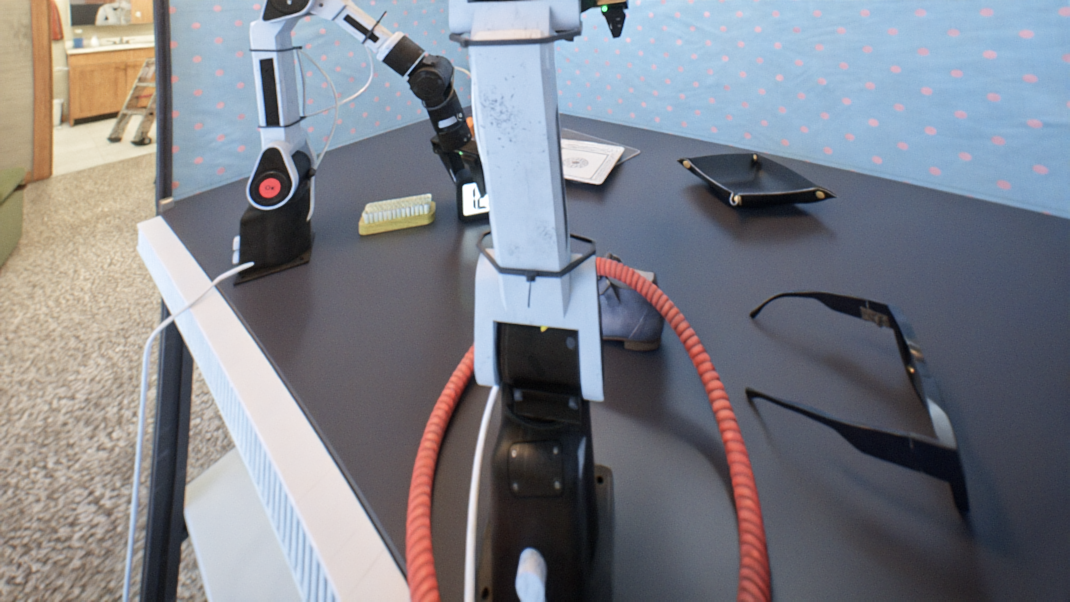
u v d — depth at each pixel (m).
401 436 0.393
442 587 0.305
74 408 1.416
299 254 0.657
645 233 0.667
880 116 0.852
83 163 3.672
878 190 0.802
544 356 0.302
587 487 0.309
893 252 0.625
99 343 1.658
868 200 0.766
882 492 0.351
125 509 1.133
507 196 0.279
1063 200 0.729
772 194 0.707
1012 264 0.610
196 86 0.933
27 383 1.536
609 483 0.347
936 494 0.352
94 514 1.135
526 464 0.285
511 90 0.256
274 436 0.409
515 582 0.283
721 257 0.608
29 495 1.203
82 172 3.463
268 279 0.619
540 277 0.289
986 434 0.395
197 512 0.881
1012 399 0.426
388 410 0.416
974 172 0.783
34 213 2.815
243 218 0.631
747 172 0.854
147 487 1.170
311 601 0.336
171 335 0.866
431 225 0.720
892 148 0.844
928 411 0.410
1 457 1.310
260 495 0.406
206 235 0.756
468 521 0.334
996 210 0.743
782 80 0.952
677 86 1.105
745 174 0.850
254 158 1.009
